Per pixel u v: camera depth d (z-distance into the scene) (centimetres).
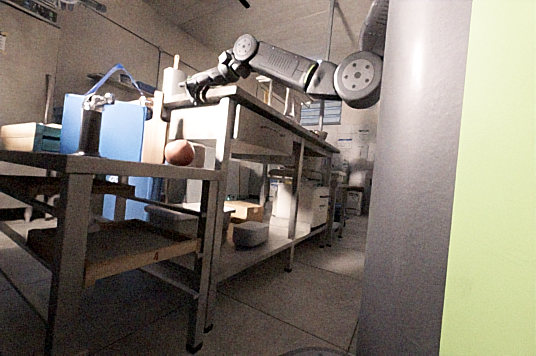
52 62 189.6
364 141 475.0
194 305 72.7
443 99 7.1
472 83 6.5
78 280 44.2
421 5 8.0
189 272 86.3
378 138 9.9
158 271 126.4
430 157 7.3
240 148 113.9
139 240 73.0
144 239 74.4
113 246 65.6
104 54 281.4
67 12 248.7
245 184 554.6
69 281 43.0
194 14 332.5
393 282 8.0
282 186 181.1
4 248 136.8
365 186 469.7
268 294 113.1
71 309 43.6
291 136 122.5
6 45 167.6
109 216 202.4
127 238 73.8
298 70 49.3
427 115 7.4
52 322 42.0
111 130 66.3
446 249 6.7
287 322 92.6
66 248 42.2
